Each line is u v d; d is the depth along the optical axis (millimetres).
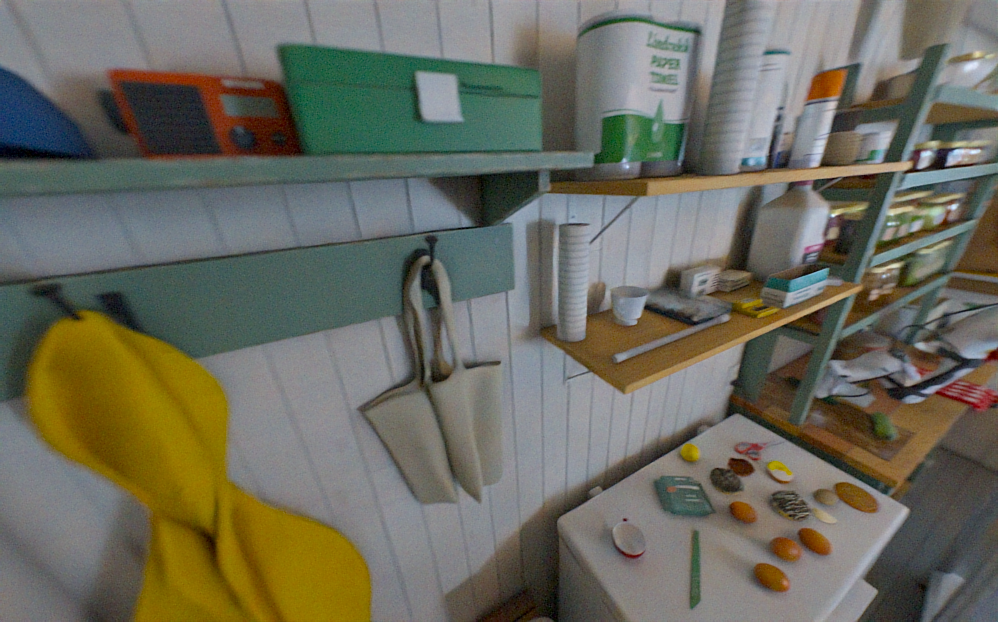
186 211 433
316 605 635
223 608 503
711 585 808
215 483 480
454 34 509
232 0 391
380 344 617
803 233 906
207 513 467
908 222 1250
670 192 456
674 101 535
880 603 1431
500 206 548
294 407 582
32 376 351
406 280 573
